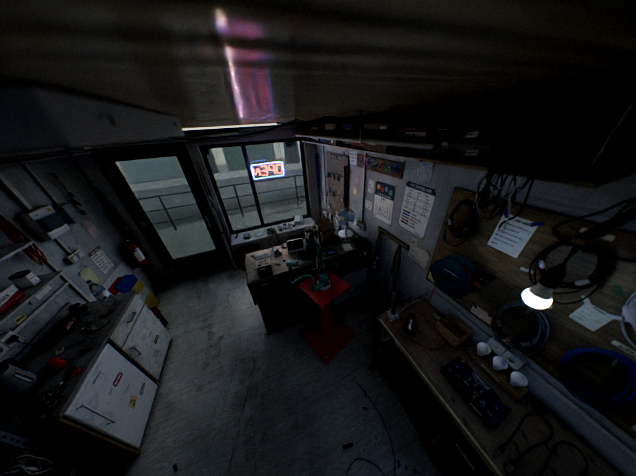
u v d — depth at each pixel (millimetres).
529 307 957
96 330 1581
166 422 1738
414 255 1719
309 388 1903
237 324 2574
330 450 1534
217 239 3347
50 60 145
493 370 1183
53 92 221
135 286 2635
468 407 1074
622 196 686
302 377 1989
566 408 982
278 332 2441
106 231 2454
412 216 1630
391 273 2026
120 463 1521
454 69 249
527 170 693
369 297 2779
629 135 550
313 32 126
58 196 1961
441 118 1182
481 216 1115
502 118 721
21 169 1698
